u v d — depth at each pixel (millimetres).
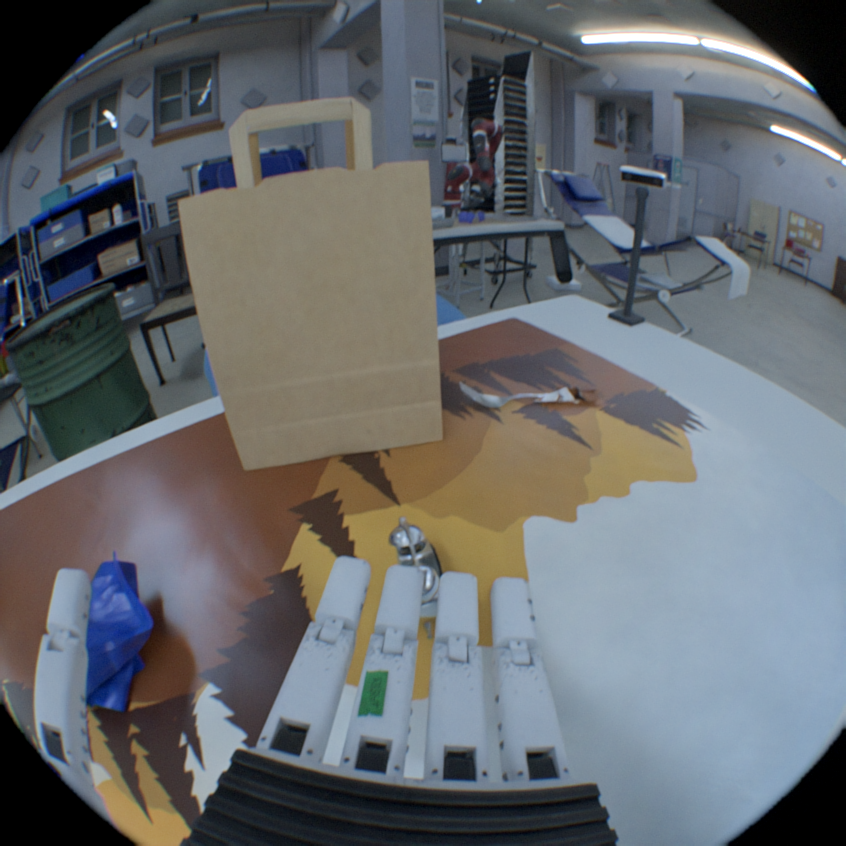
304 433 392
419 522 337
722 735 152
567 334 672
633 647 226
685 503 333
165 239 2095
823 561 239
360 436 407
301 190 275
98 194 2699
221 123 3828
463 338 658
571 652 231
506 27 4226
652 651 221
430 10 2188
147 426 479
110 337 1186
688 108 6835
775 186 6365
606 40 4004
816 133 3200
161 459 415
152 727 169
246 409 364
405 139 2974
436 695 90
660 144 5099
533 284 3593
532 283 3623
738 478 352
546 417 460
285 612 264
